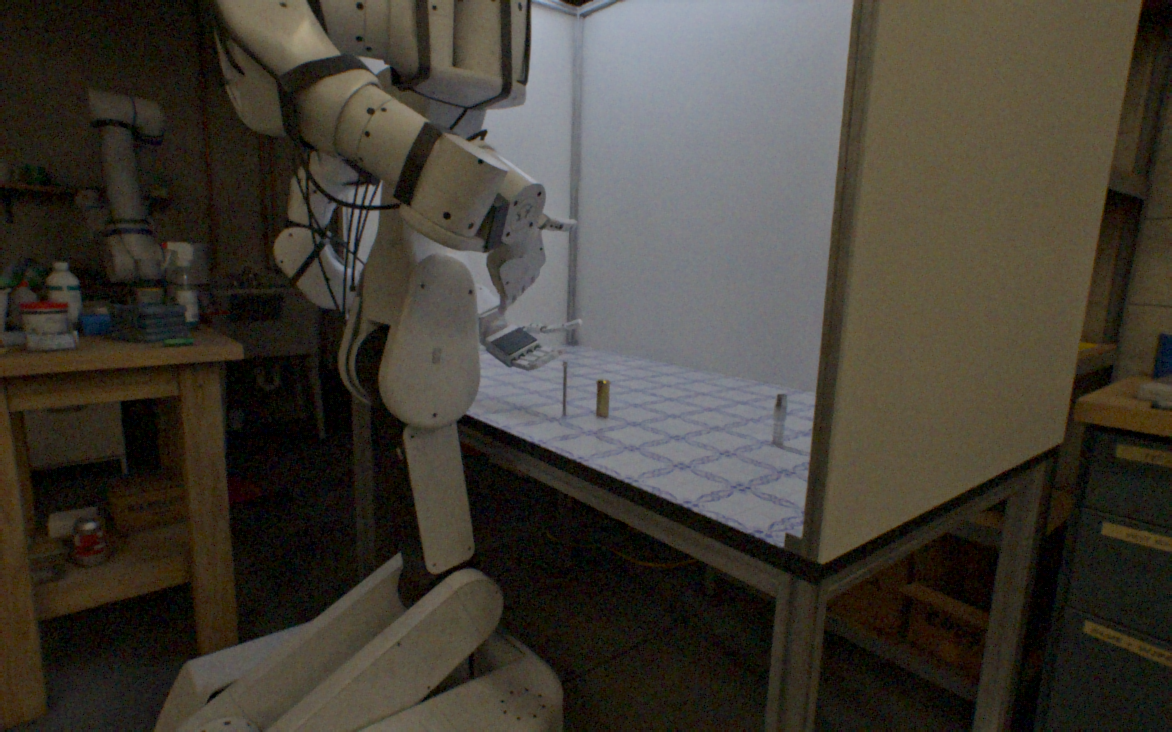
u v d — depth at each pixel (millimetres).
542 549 2434
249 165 3769
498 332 1274
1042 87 790
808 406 1318
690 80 1663
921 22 586
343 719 960
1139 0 967
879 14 541
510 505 2853
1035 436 996
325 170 1139
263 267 3903
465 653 1086
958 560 1786
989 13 669
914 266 652
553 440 1030
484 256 1906
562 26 1950
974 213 724
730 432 1105
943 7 607
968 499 872
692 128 1671
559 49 1956
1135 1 956
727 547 735
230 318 3296
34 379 1407
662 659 1782
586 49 1970
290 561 2281
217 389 1632
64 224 3277
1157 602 1066
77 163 3273
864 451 646
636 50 1804
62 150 3230
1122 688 1112
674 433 1090
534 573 2248
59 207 3255
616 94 1883
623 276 1929
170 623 1884
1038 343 935
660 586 2181
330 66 610
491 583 1099
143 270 1754
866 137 559
